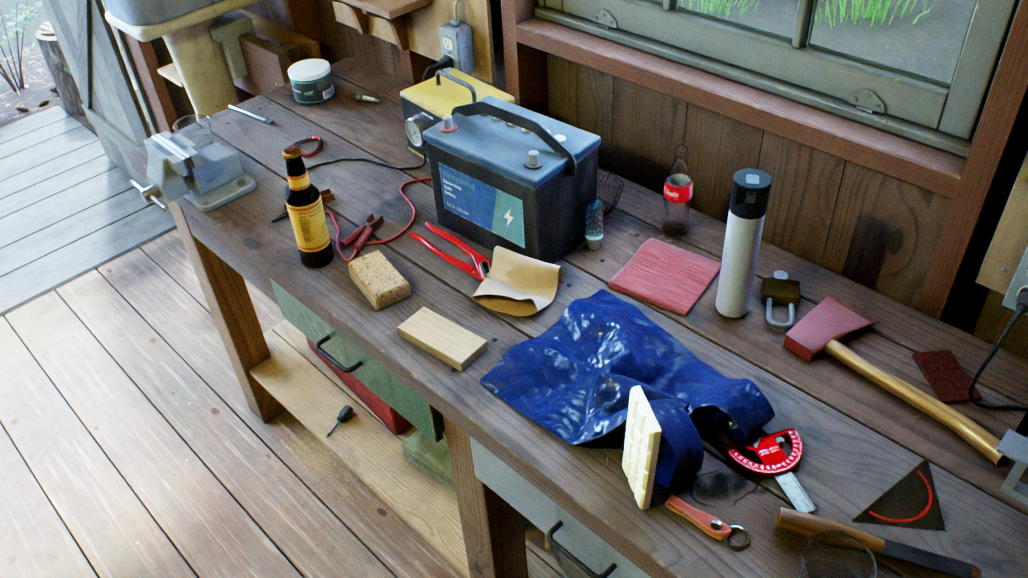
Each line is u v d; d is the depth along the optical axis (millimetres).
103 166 3587
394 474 1925
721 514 1017
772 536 988
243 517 2111
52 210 3329
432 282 1408
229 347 2197
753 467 1055
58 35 3207
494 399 1190
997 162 1081
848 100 1267
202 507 2142
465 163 1377
